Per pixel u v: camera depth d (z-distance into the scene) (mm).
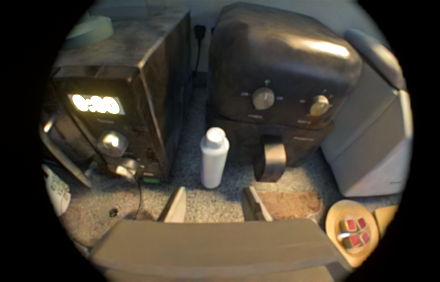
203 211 342
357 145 353
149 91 213
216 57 232
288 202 362
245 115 276
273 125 296
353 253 302
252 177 408
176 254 53
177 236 62
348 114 384
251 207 104
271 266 50
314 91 235
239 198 370
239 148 351
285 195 373
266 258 53
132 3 417
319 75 219
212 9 439
